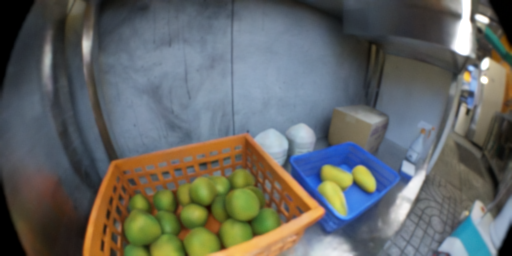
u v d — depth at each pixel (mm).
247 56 505
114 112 368
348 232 313
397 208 349
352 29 443
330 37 612
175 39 376
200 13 369
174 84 438
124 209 270
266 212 307
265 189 394
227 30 433
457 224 233
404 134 775
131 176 329
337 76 739
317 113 786
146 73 379
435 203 475
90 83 235
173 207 332
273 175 340
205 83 485
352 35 663
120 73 333
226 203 293
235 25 436
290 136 590
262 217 297
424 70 549
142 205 289
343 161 566
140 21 293
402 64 681
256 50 508
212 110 538
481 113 839
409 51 417
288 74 609
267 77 575
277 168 329
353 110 630
